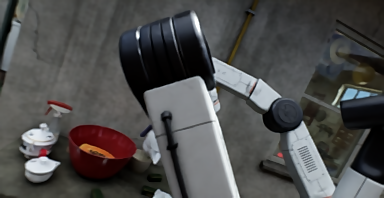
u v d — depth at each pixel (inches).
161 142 9.86
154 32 9.58
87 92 43.04
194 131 9.69
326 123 178.84
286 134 27.36
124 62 9.48
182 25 9.40
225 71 29.02
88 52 41.43
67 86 42.21
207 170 9.73
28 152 33.01
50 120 43.13
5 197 26.79
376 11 48.58
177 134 9.76
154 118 9.82
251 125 50.13
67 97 42.66
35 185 29.84
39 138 33.35
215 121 9.95
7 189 27.46
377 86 149.89
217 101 25.66
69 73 41.74
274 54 47.18
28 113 42.20
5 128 42.16
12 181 28.89
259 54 46.67
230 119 49.00
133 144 40.68
